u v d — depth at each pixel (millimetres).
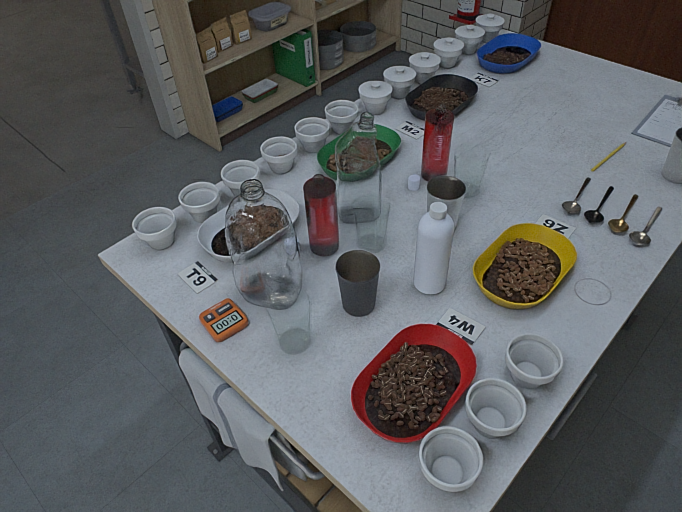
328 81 3426
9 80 3683
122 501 1689
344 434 849
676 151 1201
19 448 1824
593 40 3240
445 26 3422
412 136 1415
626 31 3086
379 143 1394
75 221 2631
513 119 1457
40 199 2762
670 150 1223
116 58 3858
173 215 1136
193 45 2567
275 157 1270
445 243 939
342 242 1150
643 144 1356
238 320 992
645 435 1775
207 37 2686
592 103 1499
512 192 1245
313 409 881
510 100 1526
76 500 1696
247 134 3111
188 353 1077
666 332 2055
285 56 3249
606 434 1783
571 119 1447
